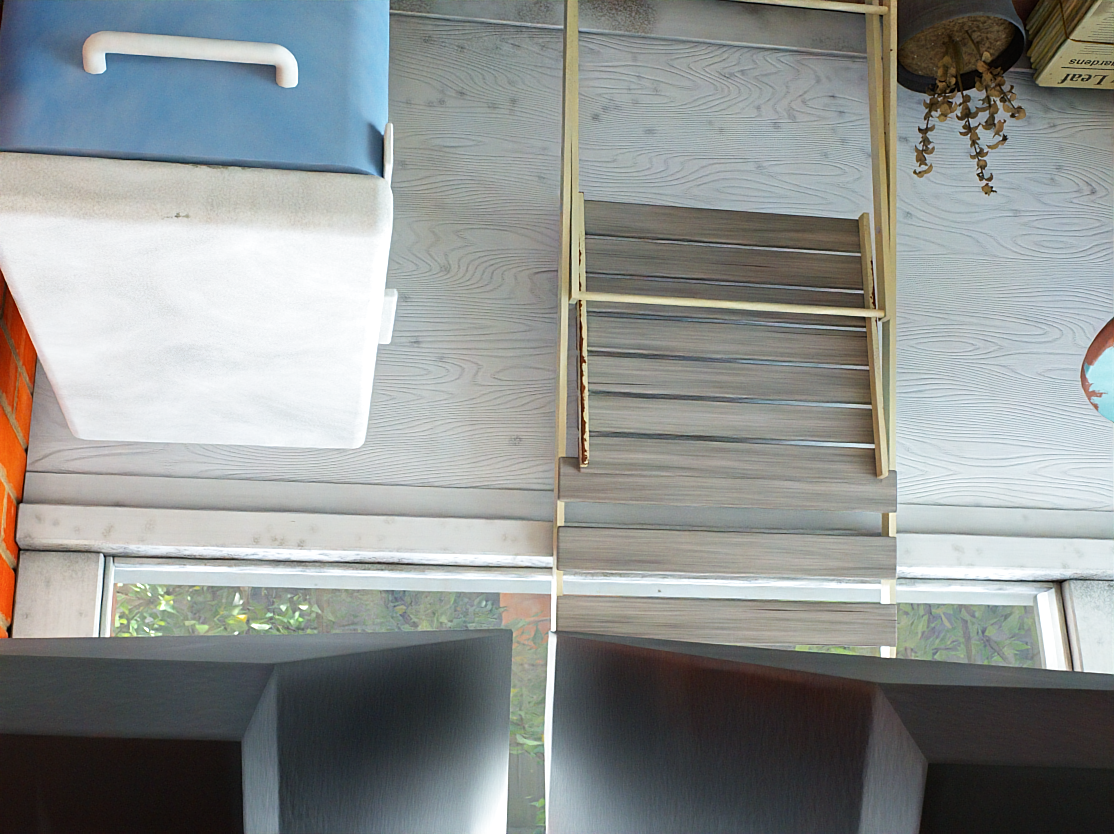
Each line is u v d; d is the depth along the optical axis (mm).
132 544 1506
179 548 1522
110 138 998
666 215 1655
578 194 1597
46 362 1215
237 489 1566
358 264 1052
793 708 54
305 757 50
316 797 52
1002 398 1779
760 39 1888
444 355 1669
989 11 1707
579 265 1603
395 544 1553
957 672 57
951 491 1724
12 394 1455
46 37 1017
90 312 1121
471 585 1625
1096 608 1706
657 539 1577
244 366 1228
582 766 95
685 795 69
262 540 1529
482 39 1822
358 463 1608
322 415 1341
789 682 54
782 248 1796
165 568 1566
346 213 1004
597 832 91
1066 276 1856
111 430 1369
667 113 1833
